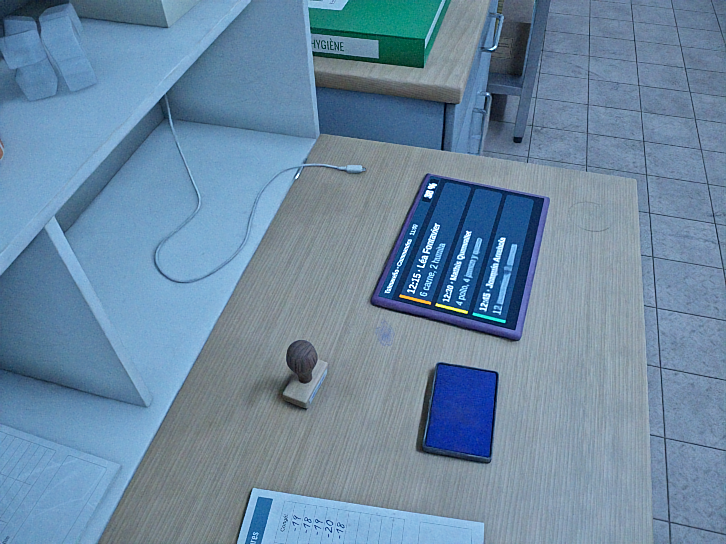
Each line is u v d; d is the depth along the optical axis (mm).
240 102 906
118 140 482
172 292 713
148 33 592
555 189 825
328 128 1020
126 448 578
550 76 2597
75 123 485
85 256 758
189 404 610
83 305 487
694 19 2958
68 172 441
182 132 939
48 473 555
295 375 609
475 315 667
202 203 822
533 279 706
